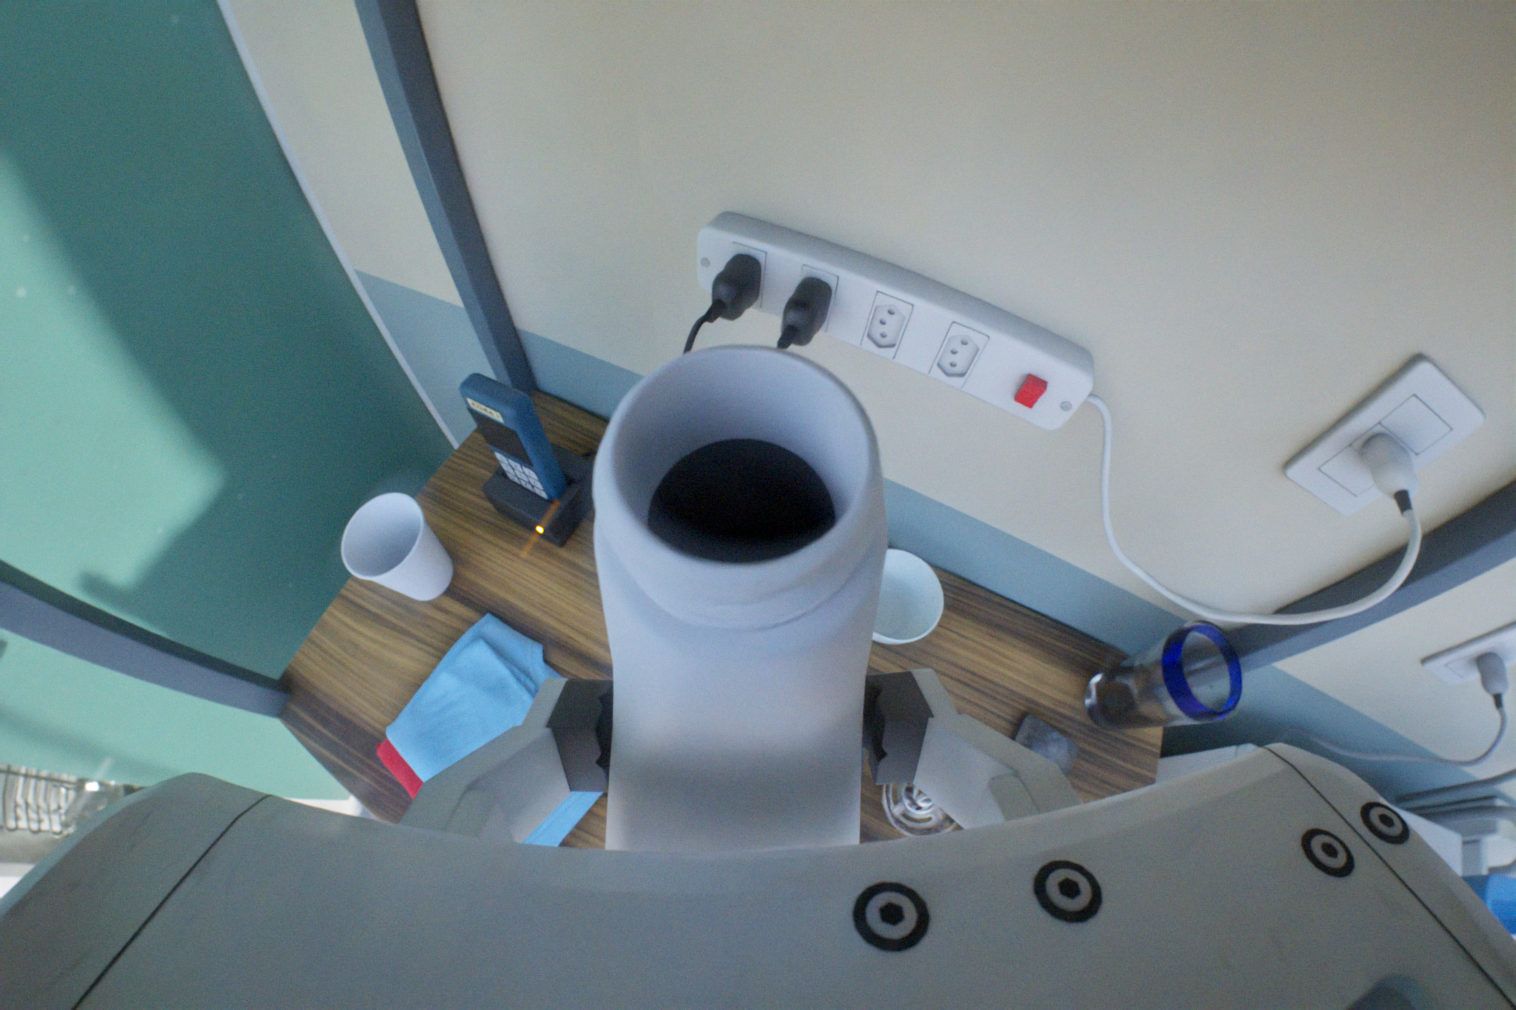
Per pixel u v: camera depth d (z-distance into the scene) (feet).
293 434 2.082
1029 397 0.916
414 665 1.393
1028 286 0.848
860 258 0.940
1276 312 0.613
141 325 1.160
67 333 0.882
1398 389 0.526
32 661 0.895
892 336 0.992
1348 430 0.638
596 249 1.260
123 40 0.631
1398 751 1.164
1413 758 0.781
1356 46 0.280
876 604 0.188
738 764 0.258
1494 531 0.471
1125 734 1.440
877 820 1.293
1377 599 0.544
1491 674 0.620
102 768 1.189
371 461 2.691
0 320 0.632
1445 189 0.309
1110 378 0.901
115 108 0.731
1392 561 0.727
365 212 1.529
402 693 1.343
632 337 1.502
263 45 0.955
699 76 0.778
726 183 0.955
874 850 0.170
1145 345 0.807
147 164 0.938
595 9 0.715
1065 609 1.593
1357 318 0.524
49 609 0.512
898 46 0.615
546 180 1.122
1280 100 0.396
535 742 0.257
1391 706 1.042
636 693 0.225
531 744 0.255
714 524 0.421
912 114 0.697
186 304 1.319
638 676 0.201
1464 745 0.913
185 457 1.516
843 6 0.593
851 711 0.258
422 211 1.403
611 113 0.905
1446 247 0.354
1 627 0.408
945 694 0.299
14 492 0.800
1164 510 1.071
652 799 0.258
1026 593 1.629
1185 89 0.465
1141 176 0.595
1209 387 0.789
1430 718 0.956
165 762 1.544
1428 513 0.625
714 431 0.192
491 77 0.907
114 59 0.639
